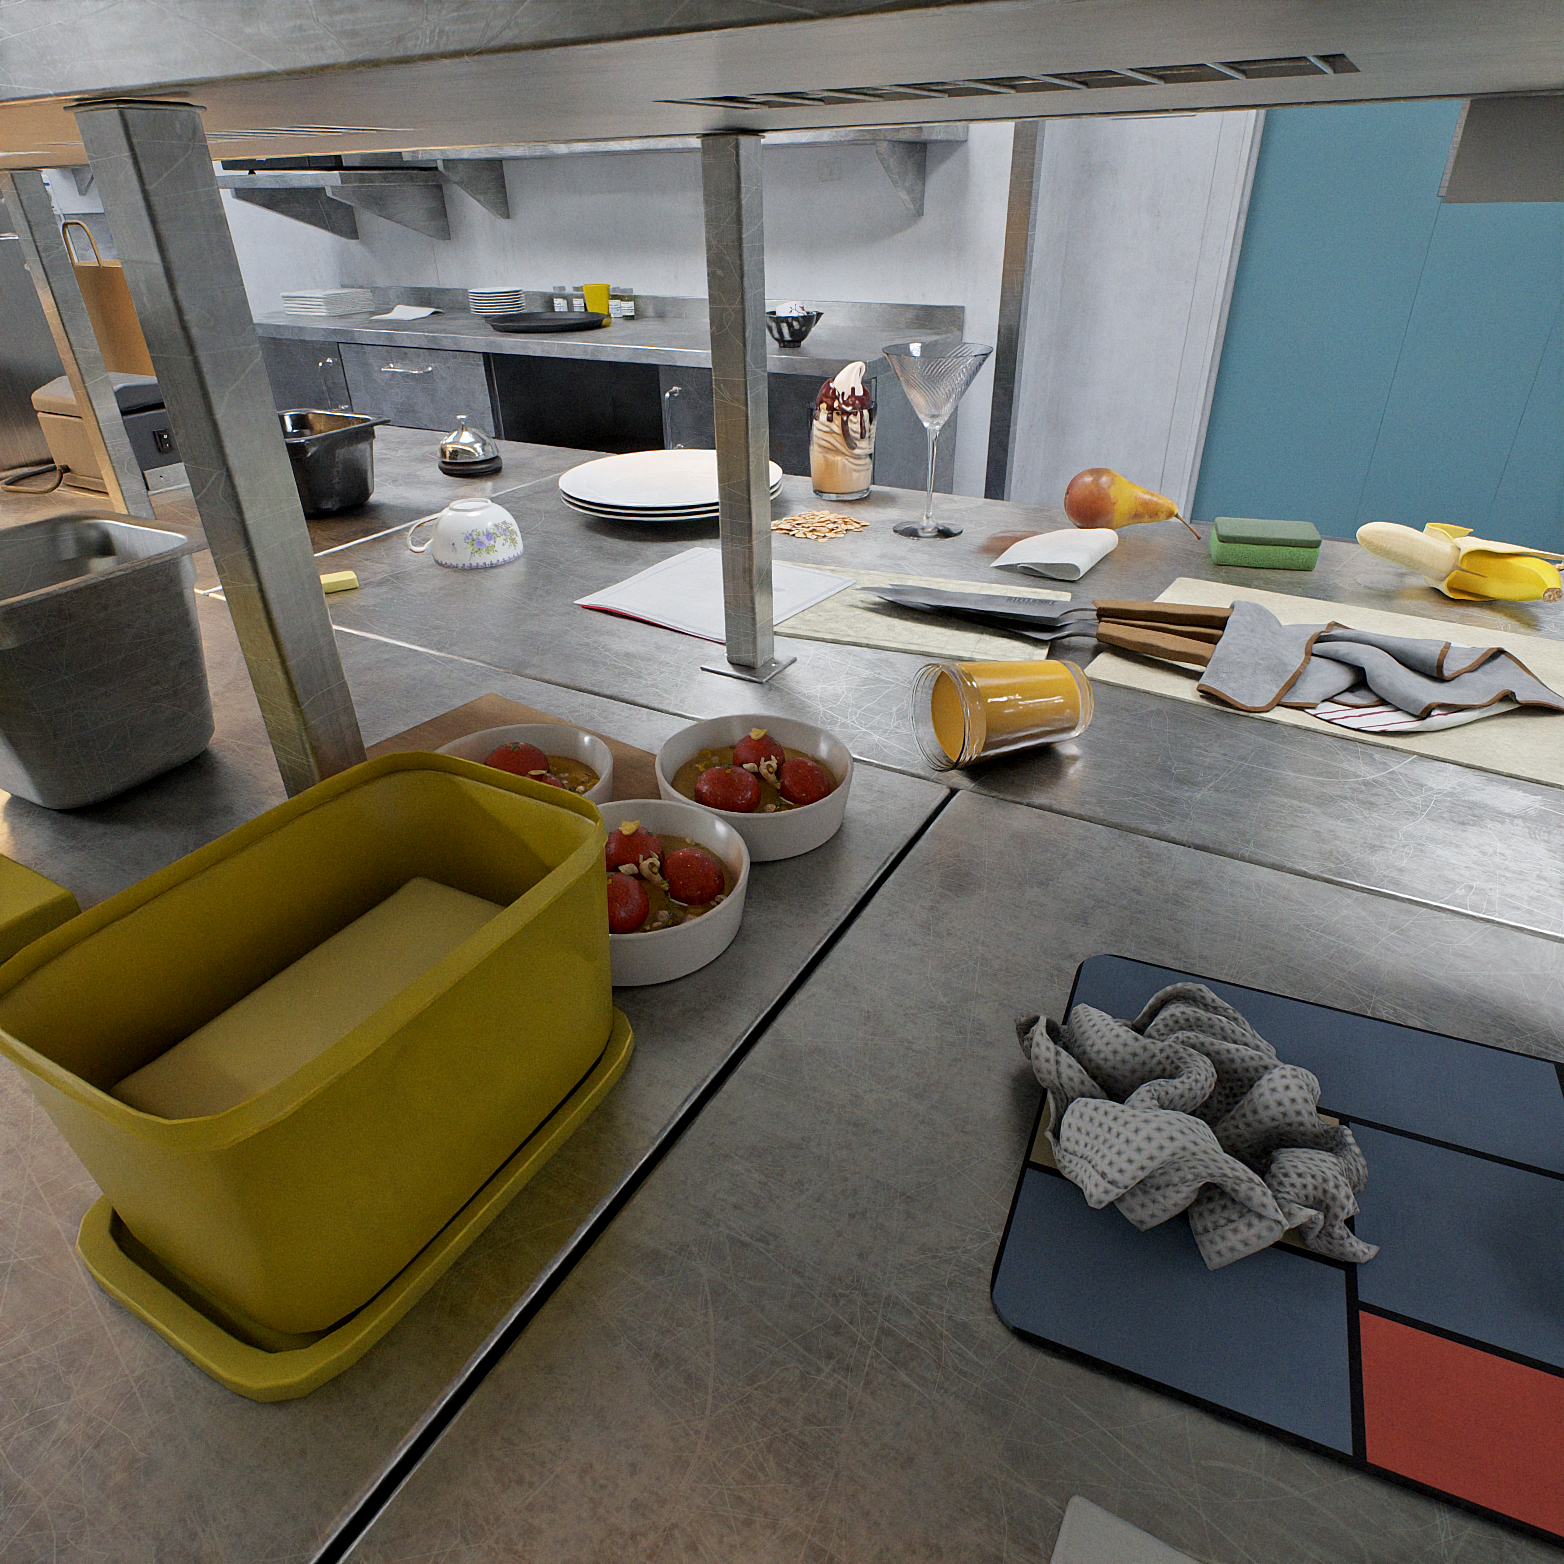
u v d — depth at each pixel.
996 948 0.515
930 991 0.489
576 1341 0.343
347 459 1.222
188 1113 0.345
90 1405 0.328
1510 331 2.449
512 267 3.299
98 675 0.616
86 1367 0.339
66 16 0.318
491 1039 0.365
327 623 0.454
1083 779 0.659
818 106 0.468
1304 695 0.736
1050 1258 0.363
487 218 3.263
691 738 0.644
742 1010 0.480
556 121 0.529
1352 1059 0.442
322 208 3.423
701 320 2.994
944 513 1.195
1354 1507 0.296
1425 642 0.798
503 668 0.832
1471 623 0.874
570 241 3.148
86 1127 0.311
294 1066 0.362
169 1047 0.393
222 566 0.429
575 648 0.864
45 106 0.385
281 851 0.421
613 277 3.130
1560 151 0.479
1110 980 0.488
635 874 0.534
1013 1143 0.410
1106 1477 0.304
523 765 0.614
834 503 1.242
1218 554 1.012
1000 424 2.736
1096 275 2.775
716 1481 0.305
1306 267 2.593
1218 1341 0.336
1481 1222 0.372
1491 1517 0.292
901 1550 0.289
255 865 0.411
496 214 3.176
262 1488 0.306
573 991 0.406
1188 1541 0.290
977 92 0.428
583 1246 0.381
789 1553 0.289
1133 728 0.719
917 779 0.663
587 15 0.235
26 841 0.619
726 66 0.306
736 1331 0.345
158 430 1.333
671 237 2.974
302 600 0.441
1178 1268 0.359
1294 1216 0.340
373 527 1.190
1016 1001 0.482
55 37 0.324
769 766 0.609
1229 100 0.486
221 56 0.294
